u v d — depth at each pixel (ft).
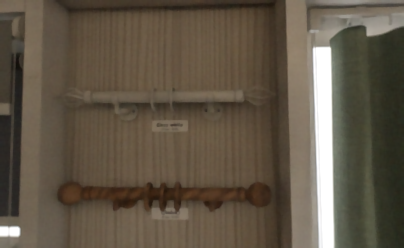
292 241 2.009
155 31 2.607
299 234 2.008
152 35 2.606
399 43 2.124
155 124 2.554
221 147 2.510
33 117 2.236
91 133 2.583
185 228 2.485
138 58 2.600
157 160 2.534
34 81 2.253
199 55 2.570
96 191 2.234
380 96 2.297
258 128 2.502
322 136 2.452
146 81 2.583
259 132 2.499
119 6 2.604
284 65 2.180
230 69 2.547
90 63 2.623
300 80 2.073
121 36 2.622
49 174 2.339
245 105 2.520
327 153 2.441
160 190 2.168
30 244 2.177
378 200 2.270
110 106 2.588
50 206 2.347
